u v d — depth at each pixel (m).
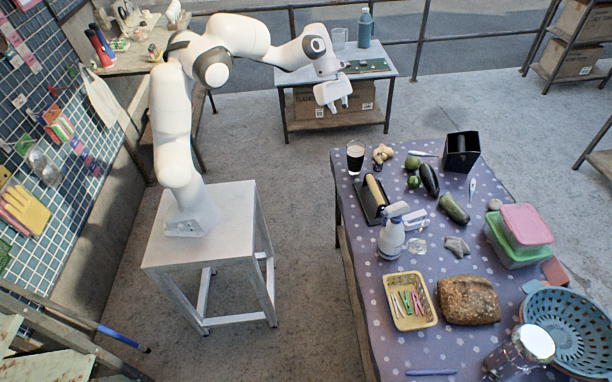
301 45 1.087
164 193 1.396
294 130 2.637
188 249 1.198
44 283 1.365
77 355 1.150
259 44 0.936
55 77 1.563
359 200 1.259
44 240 1.389
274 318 1.607
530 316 0.905
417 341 0.914
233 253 1.180
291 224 2.158
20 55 1.370
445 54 3.767
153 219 2.226
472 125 2.825
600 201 2.205
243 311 1.767
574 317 0.904
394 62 3.668
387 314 0.969
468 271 1.055
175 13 2.245
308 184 2.402
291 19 2.768
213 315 1.757
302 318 1.731
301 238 2.079
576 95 3.094
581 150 2.561
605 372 0.771
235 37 0.878
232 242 1.213
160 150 0.990
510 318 0.949
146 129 2.404
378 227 1.187
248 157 2.630
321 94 1.172
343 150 1.485
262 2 5.227
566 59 2.923
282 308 1.772
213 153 2.680
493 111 2.958
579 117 2.855
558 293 0.910
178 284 1.889
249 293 1.837
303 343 1.644
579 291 1.781
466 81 3.334
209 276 1.789
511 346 0.741
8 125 1.283
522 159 2.512
